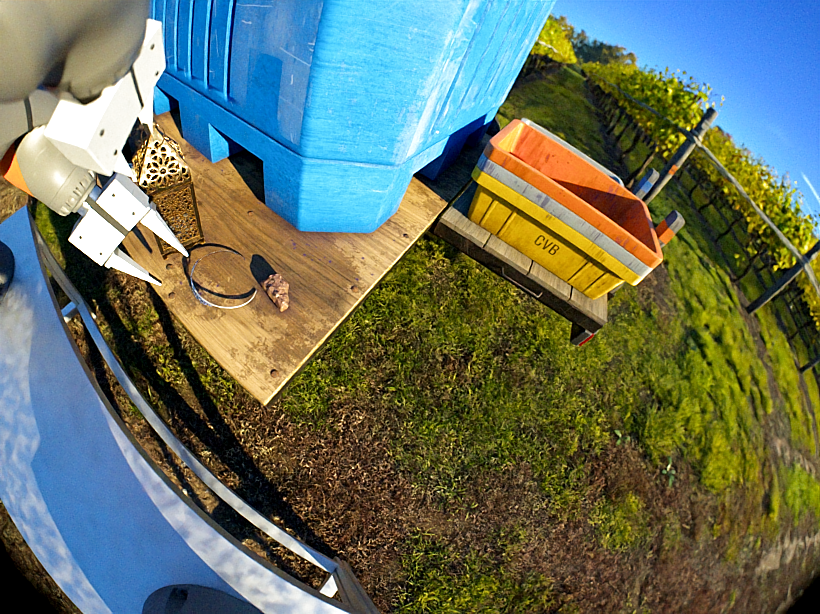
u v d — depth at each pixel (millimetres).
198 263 552
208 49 519
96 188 298
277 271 615
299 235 703
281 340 517
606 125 7475
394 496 791
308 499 699
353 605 289
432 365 1190
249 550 267
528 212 824
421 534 715
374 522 710
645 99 3973
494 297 1564
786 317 4019
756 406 1576
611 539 754
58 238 832
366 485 794
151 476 259
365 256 728
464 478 896
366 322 1229
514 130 986
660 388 1429
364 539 658
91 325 645
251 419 819
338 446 864
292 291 596
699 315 2206
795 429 1462
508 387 1214
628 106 5599
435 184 1051
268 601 194
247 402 848
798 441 1342
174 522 227
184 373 819
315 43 401
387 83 480
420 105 530
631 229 938
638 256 723
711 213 6266
